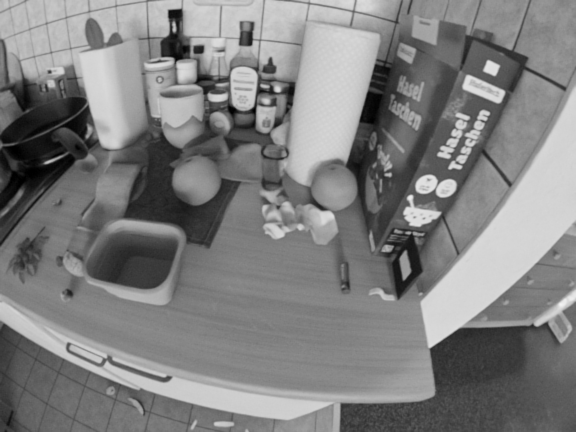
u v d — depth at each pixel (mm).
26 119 432
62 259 261
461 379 1007
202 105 439
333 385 227
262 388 219
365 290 313
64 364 807
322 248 353
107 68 344
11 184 325
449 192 268
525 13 144
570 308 1334
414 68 260
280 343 254
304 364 241
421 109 246
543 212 192
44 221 309
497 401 904
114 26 491
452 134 219
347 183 367
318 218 384
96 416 703
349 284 306
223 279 299
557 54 120
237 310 274
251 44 501
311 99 344
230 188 410
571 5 90
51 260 268
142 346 226
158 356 222
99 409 728
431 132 225
